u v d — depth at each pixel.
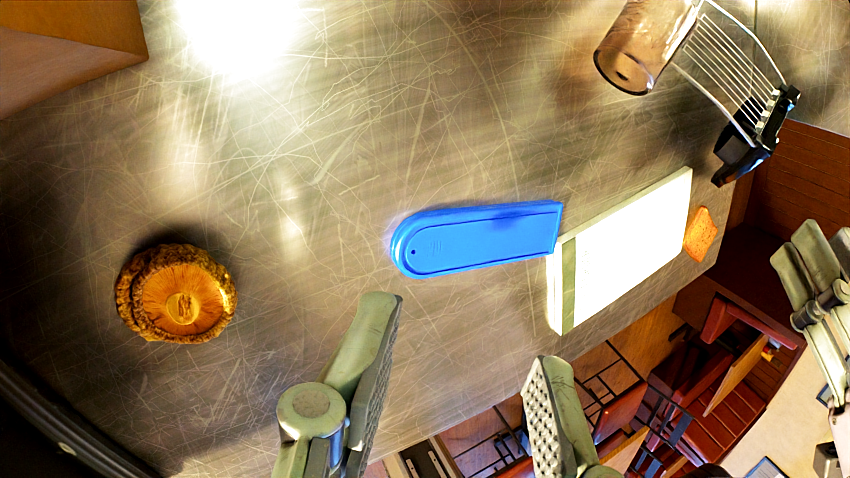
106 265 0.148
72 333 0.156
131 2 0.094
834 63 0.145
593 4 0.155
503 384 0.295
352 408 0.080
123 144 0.127
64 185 0.124
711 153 0.252
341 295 0.199
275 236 0.171
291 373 0.215
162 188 0.142
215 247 0.163
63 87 0.098
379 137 0.163
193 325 0.162
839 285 0.118
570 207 0.223
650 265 0.278
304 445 0.068
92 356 0.166
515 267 0.232
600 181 0.221
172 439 0.211
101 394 0.178
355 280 0.197
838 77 0.147
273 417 0.229
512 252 0.213
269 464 0.252
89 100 0.113
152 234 0.150
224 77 0.129
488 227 0.198
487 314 0.245
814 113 0.181
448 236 0.192
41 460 0.149
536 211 0.205
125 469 0.193
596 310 0.277
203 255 0.143
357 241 0.186
